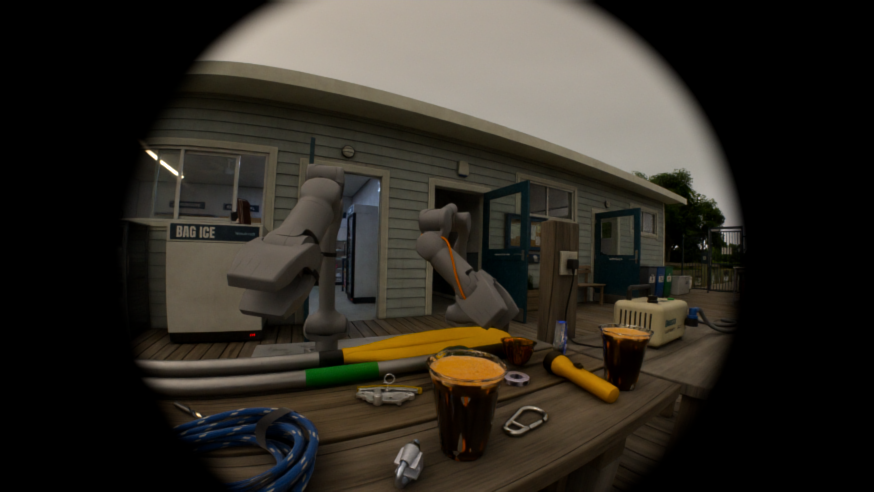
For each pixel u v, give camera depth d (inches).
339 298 219.04
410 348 24.79
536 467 11.03
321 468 10.65
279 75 104.66
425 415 15.49
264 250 13.09
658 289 248.82
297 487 8.73
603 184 242.51
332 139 137.56
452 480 10.38
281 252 13.17
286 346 34.05
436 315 163.39
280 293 14.14
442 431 11.88
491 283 22.06
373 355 23.02
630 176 224.48
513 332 128.70
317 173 19.99
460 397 11.10
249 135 119.84
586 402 16.71
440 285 247.87
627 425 13.94
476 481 10.32
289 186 129.28
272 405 15.41
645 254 282.48
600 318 161.26
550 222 35.78
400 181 154.65
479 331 30.16
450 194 235.46
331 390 18.02
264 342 100.82
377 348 23.77
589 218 232.94
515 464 11.30
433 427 14.29
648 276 236.69
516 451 12.23
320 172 20.08
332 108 133.98
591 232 233.64
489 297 20.71
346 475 10.38
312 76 110.72
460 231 34.07
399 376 21.14
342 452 11.85
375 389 17.71
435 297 238.86
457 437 11.40
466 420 11.19
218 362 18.39
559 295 35.92
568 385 19.36
